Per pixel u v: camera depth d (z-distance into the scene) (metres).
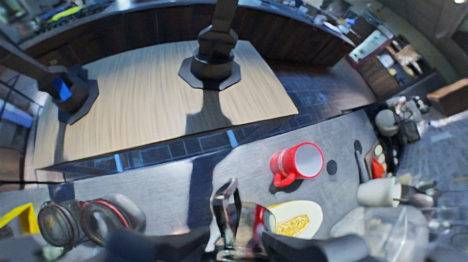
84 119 0.264
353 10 2.216
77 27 0.358
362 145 0.462
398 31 1.419
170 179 0.256
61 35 0.309
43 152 0.166
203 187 0.268
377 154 0.452
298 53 1.780
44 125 0.190
